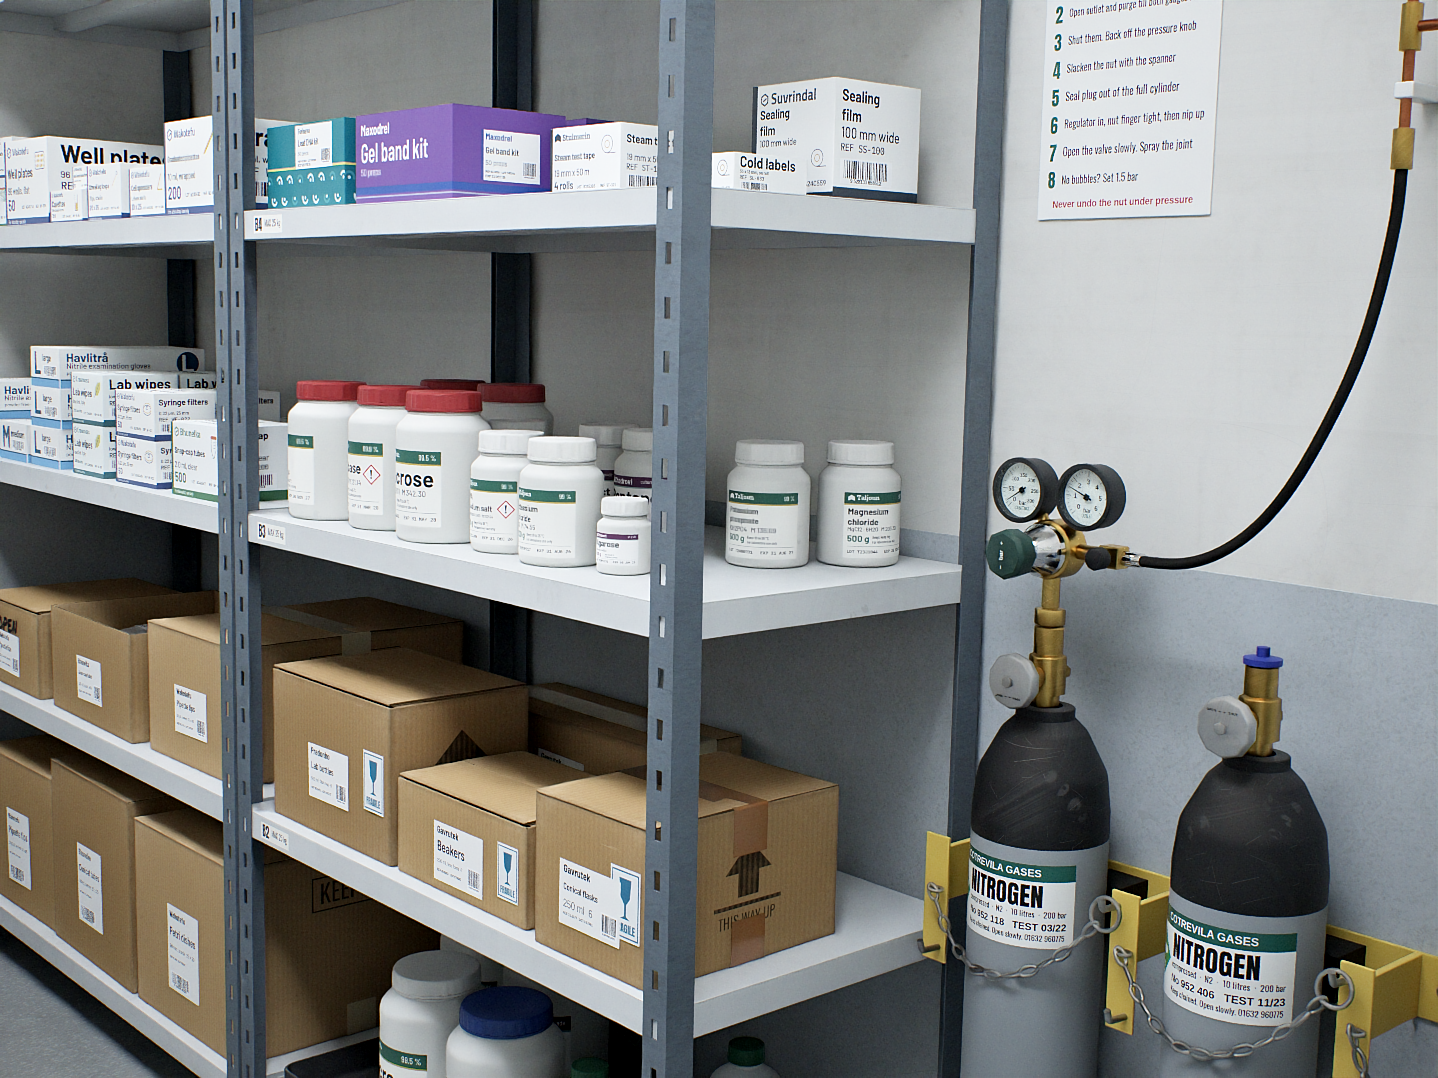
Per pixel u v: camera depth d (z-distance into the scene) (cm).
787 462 188.3
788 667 219.3
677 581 163.4
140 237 246.4
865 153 184.9
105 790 274.2
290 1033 251.4
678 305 159.9
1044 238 185.3
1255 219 166.6
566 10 244.1
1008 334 189.8
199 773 250.9
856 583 180.1
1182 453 174.4
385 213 197.2
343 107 291.1
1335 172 160.1
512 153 196.0
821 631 214.4
